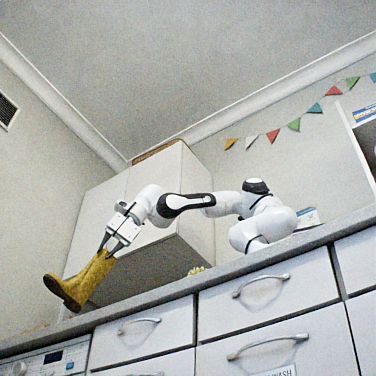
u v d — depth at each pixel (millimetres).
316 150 2086
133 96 2644
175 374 953
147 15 2273
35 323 1858
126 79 2560
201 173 2308
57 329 1285
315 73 2462
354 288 832
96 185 2723
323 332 811
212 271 1067
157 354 1035
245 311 957
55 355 1265
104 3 2222
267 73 2514
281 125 2381
